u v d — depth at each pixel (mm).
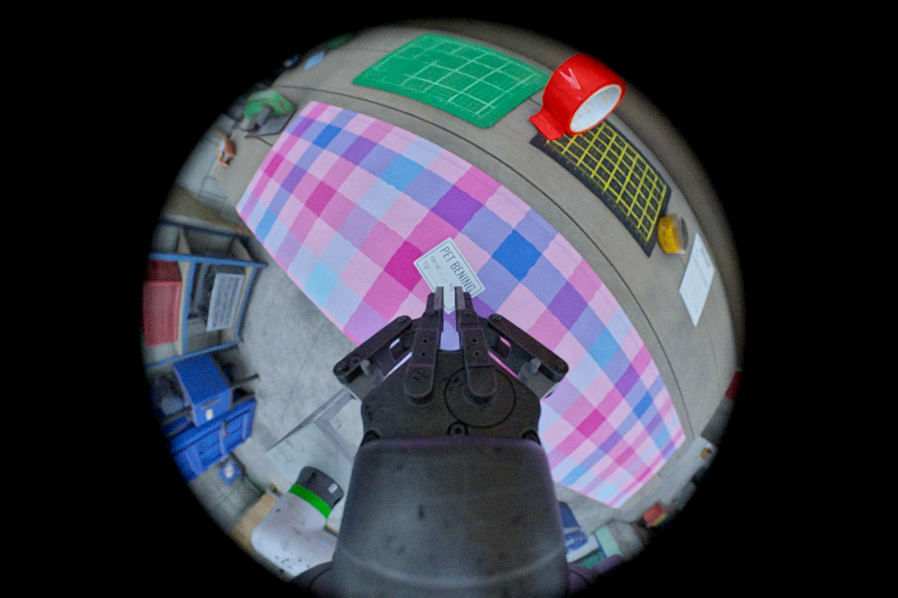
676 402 193
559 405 210
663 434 204
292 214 202
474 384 70
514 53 129
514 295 196
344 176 189
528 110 156
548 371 83
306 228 203
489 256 192
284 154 187
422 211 191
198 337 1003
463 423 65
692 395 187
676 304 173
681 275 165
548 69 131
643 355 190
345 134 179
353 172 188
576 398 206
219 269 789
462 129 171
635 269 177
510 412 67
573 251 183
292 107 161
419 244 196
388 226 196
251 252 1114
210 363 908
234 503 1227
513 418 65
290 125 177
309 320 1140
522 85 144
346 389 90
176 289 487
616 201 163
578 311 192
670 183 142
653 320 182
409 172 184
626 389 199
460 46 132
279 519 191
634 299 183
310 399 1240
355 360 90
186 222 513
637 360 192
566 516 1017
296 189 196
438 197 187
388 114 172
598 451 216
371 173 187
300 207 199
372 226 197
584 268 184
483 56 135
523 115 159
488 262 193
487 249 191
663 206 150
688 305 167
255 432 1443
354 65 150
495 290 197
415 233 195
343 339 1135
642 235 165
